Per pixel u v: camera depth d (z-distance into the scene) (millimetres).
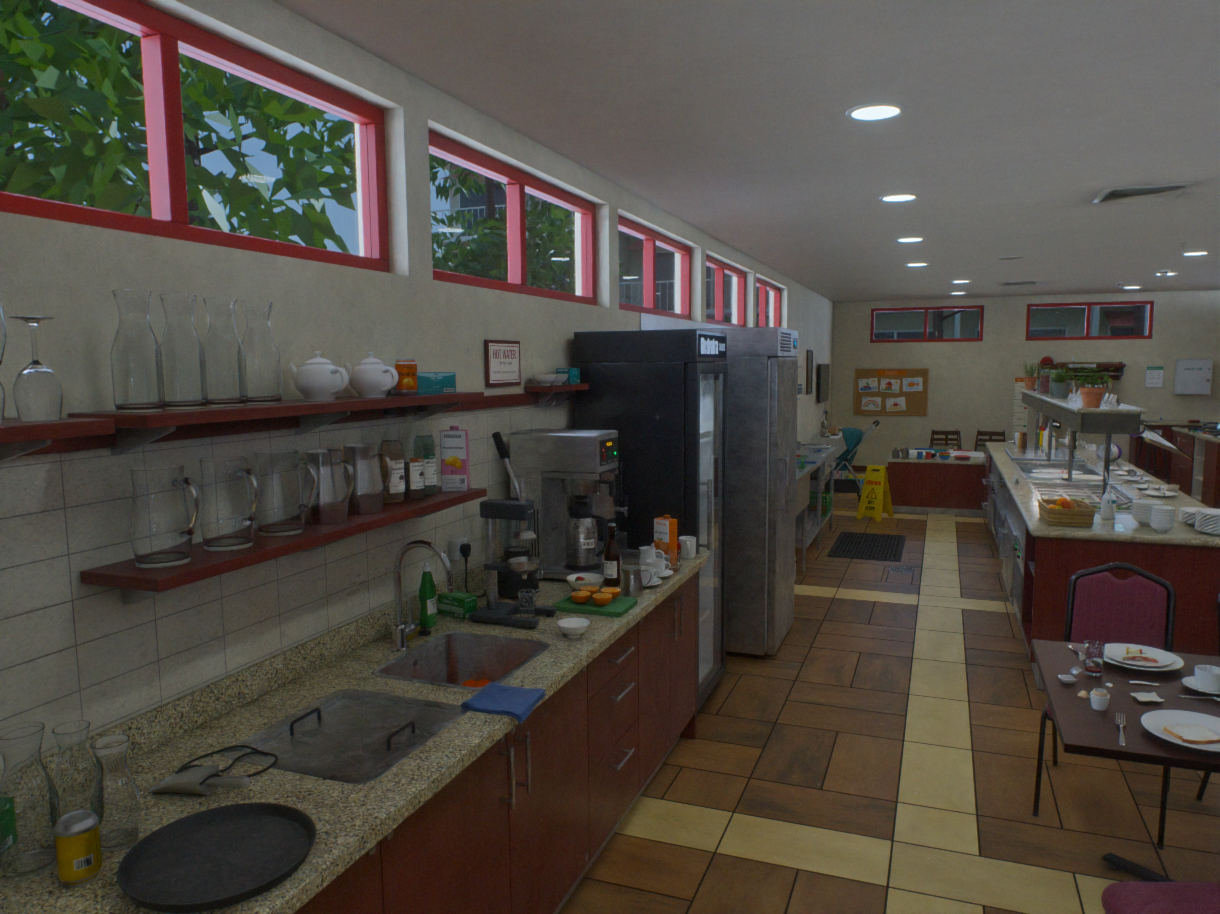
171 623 2061
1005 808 3436
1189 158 4188
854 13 2424
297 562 2462
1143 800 3486
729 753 3945
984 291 12138
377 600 2822
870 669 5009
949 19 2469
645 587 3431
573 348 4269
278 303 2370
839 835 3252
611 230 4697
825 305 13159
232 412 1921
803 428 11467
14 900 1435
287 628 2432
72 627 1823
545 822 2517
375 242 2910
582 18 2447
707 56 2758
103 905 1422
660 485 4067
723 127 3594
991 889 2908
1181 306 12298
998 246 7380
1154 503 4653
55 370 1778
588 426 4165
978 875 2989
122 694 1941
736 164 4267
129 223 2012
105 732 1890
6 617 1691
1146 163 4291
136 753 1965
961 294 12658
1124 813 3387
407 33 2546
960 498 9951
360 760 1954
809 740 4074
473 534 3392
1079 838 3213
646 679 3362
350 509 2507
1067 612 3679
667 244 5888
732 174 4493
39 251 1738
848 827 3307
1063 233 6645
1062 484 6269
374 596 2806
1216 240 7075
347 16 2417
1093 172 4492
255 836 1623
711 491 4023
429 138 3161
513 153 3616
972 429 13471
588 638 2799
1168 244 7307
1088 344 12771
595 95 3152
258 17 2265
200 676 2148
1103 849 3139
